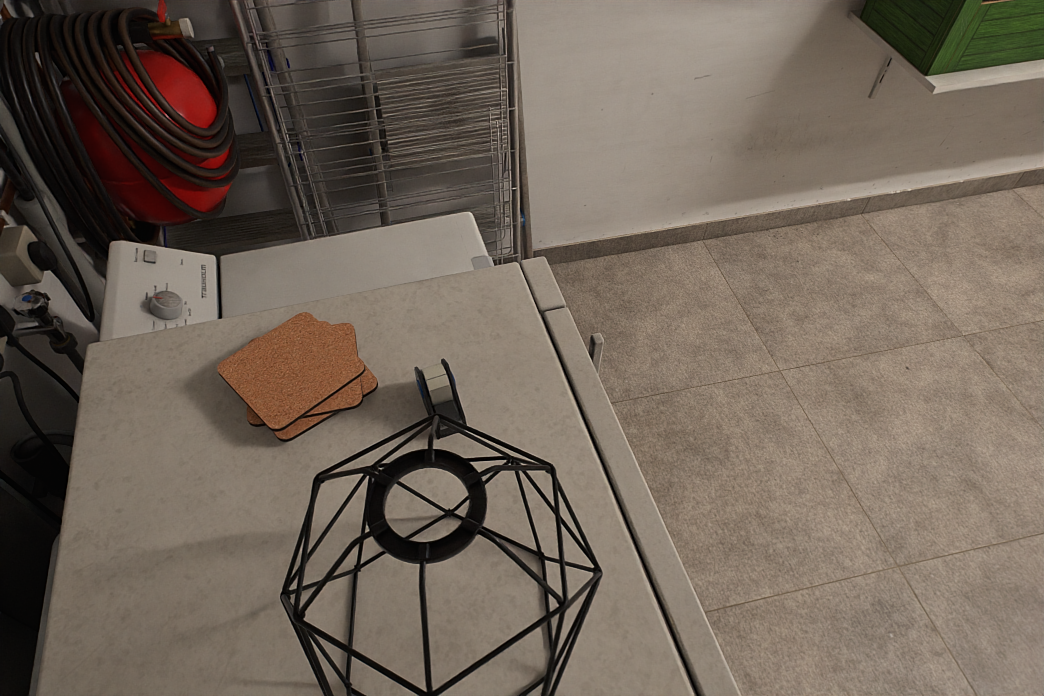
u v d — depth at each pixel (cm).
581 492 54.0
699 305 223.5
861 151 228.5
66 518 52.6
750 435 192.8
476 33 167.5
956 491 182.5
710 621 161.1
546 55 176.1
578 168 206.5
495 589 49.2
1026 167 254.4
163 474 54.9
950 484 183.8
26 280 114.0
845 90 207.3
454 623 47.8
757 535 174.4
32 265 113.3
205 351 62.7
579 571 50.1
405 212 204.3
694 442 191.3
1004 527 176.4
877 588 166.3
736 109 203.2
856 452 189.6
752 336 215.4
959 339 215.0
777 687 152.5
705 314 221.1
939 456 189.0
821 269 234.1
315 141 179.8
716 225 238.4
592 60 180.2
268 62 146.2
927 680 153.8
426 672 32.0
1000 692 152.5
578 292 226.9
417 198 201.4
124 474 54.9
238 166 139.5
